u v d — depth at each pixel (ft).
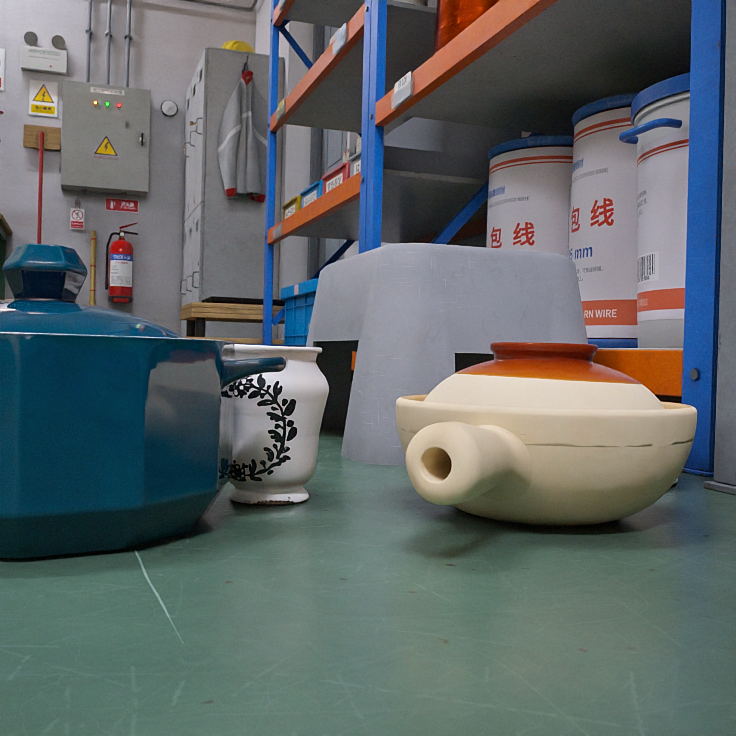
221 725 0.748
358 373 2.764
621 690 0.850
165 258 17.465
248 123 14.745
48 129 16.532
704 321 2.507
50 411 1.263
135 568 1.281
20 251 1.551
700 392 2.518
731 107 2.193
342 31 6.103
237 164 14.676
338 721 0.763
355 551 1.432
